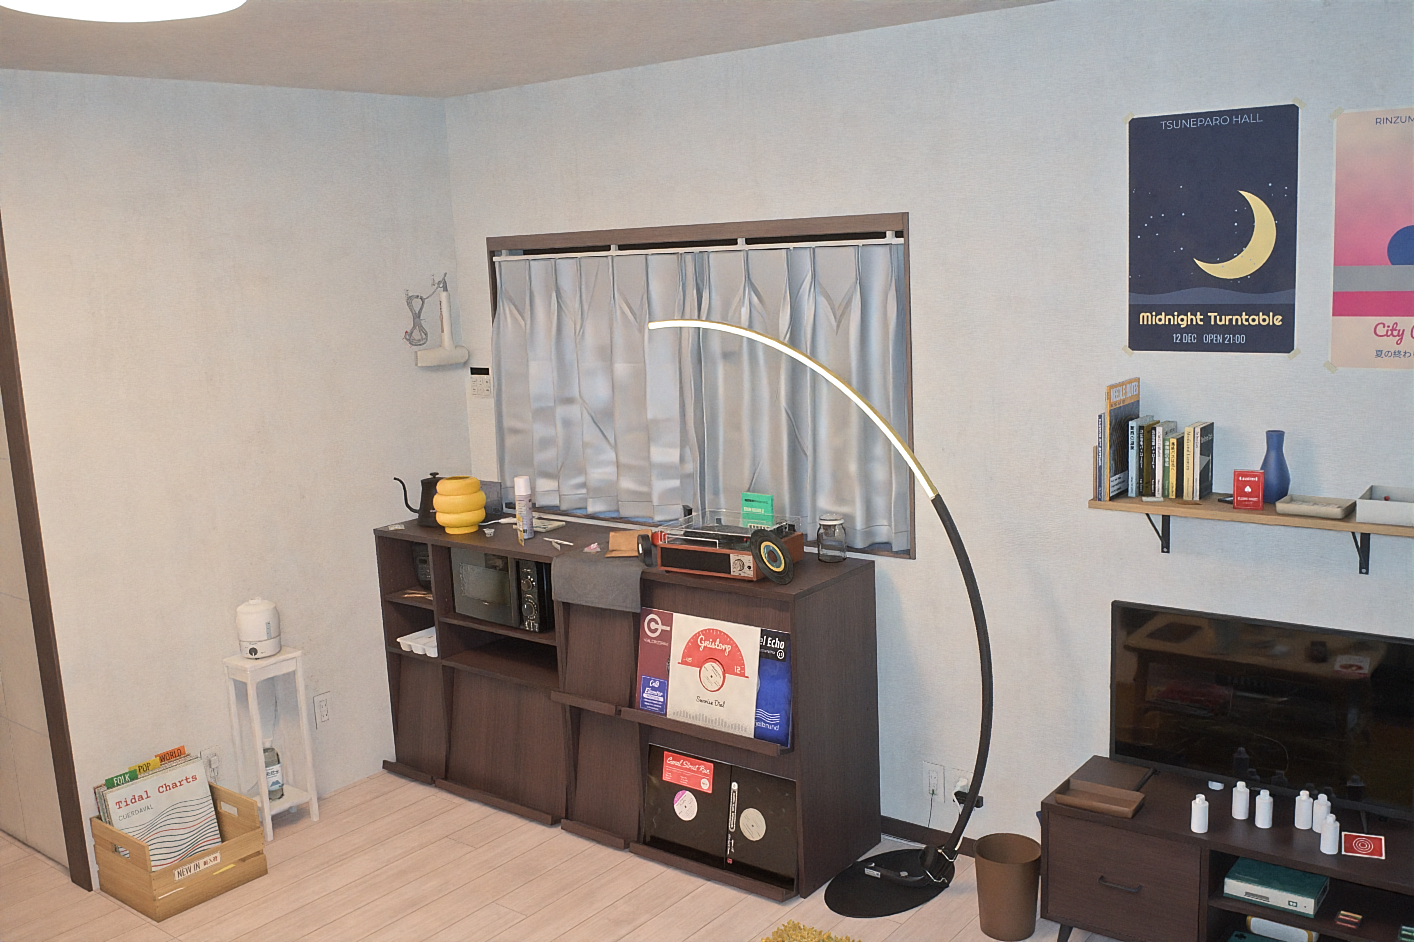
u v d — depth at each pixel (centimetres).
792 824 361.1
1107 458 313.4
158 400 389.2
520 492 425.2
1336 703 292.1
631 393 436.1
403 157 455.8
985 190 345.3
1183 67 308.5
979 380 355.4
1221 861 304.2
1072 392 339.4
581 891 371.0
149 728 393.6
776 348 396.6
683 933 345.5
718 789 376.6
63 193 361.9
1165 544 328.9
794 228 383.4
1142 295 323.7
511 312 466.4
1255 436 312.2
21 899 377.1
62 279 363.4
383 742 466.0
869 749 383.7
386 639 461.9
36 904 373.8
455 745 448.2
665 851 388.4
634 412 436.7
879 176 364.3
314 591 438.5
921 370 366.0
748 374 402.1
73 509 370.5
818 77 371.2
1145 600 336.0
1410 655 280.7
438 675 454.1
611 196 426.6
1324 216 294.6
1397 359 289.8
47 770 391.5
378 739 464.2
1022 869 328.5
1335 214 292.9
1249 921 308.8
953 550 368.9
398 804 436.1
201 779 395.9
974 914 348.0
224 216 402.4
